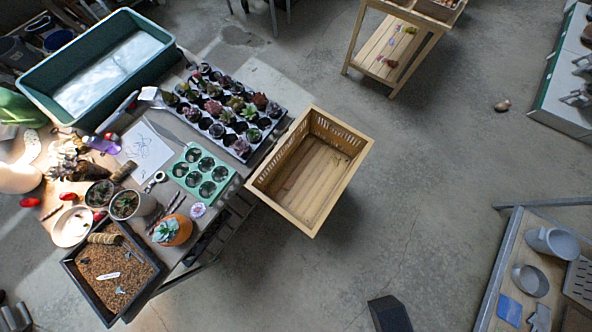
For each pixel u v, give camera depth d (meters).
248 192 1.343
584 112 1.580
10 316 1.224
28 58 1.807
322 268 1.345
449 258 1.347
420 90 1.838
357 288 1.299
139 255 0.686
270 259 1.373
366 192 1.519
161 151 0.866
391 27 1.860
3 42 1.779
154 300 1.305
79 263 0.683
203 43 2.125
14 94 0.839
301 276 1.332
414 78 1.888
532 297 1.095
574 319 1.037
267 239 1.419
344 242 1.399
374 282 1.309
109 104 0.885
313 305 1.273
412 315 1.241
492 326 1.054
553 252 1.059
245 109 0.830
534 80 1.844
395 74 1.664
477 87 1.833
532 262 1.154
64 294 1.331
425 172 1.562
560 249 1.125
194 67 1.027
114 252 0.692
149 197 0.752
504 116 1.719
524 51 1.970
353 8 2.259
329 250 1.383
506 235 1.227
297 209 0.973
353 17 2.207
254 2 2.341
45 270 1.386
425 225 1.424
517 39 2.029
